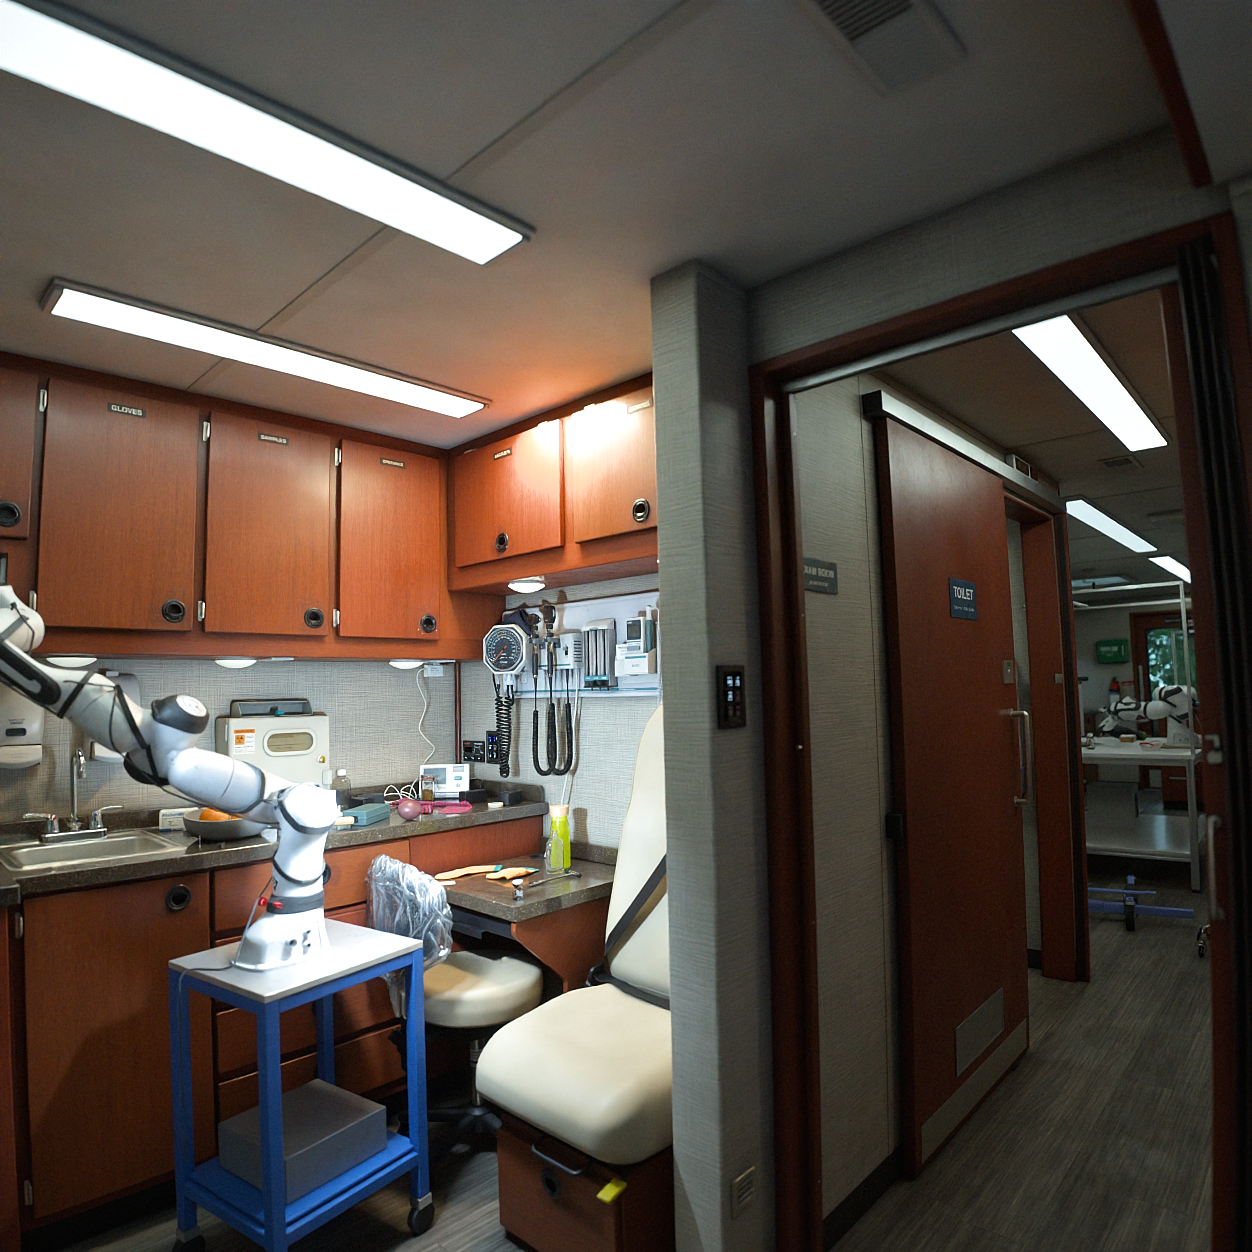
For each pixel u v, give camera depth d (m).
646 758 2.298
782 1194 1.588
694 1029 1.544
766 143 1.271
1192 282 1.124
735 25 1.026
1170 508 4.139
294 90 1.116
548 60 1.083
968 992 2.298
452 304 1.800
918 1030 2.038
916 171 1.344
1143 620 8.852
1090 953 3.618
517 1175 1.781
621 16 1.008
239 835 2.140
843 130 1.239
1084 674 9.178
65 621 1.963
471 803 2.825
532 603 2.932
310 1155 1.664
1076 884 3.323
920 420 2.287
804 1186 1.623
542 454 2.494
